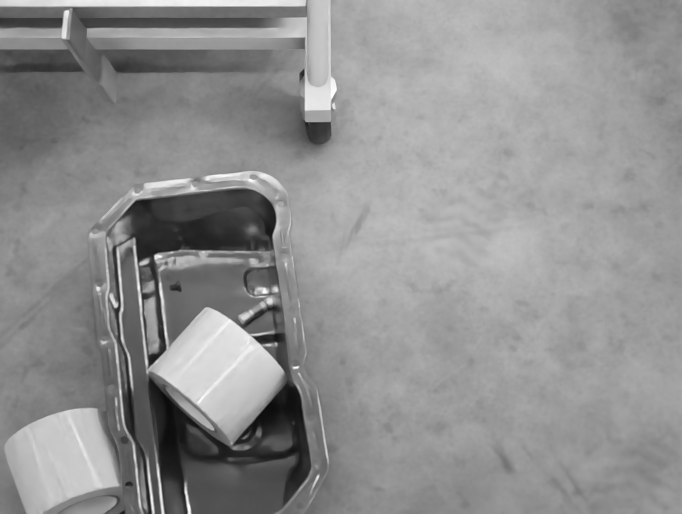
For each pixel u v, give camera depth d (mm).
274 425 1881
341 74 2156
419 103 2138
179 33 1991
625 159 2107
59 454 1716
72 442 1727
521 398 1918
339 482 1848
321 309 1969
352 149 2095
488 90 2155
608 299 1996
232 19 2006
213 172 2065
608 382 1934
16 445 1737
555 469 1870
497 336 1961
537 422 1902
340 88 2144
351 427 1887
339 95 2139
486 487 1854
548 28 2214
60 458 1713
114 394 1770
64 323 1938
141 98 2120
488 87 2157
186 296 1956
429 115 2129
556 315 1981
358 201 2054
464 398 1915
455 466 1866
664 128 2136
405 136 2110
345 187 2064
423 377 1927
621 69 2183
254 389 1784
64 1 1917
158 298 1948
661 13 2237
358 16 2209
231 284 1968
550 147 2112
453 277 2002
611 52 2198
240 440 1861
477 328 1966
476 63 2177
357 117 2122
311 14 1924
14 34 1977
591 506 1846
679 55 2200
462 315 1975
